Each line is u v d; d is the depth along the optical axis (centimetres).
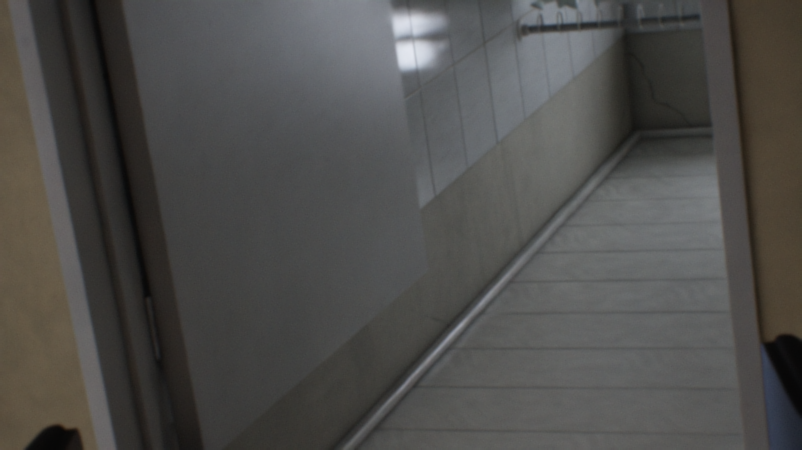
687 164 486.5
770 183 205.7
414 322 367.9
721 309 378.3
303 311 287.2
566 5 422.3
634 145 511.3
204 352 260.1
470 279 397.4
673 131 514.1
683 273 403.1
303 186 287.9
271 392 277.5
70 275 241.1
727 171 206.5
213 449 261.9
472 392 353.4
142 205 250.9
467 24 397.4
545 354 367.5
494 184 412.9
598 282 405.1
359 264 305.4
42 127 235.6
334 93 298.0
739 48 202.3
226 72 266.8
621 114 508.6
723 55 202.7
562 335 376.5
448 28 387.2
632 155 502.7
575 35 468.6
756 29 201.0
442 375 364.1
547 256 427.7
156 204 250.0
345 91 301.7
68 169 238.0
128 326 248.5
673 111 514.8
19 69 234.6
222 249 265.0
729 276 210.2
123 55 244.8
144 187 249.9
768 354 14.8
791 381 14.2
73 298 242.0
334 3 298.5
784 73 201.4
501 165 417.5
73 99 239.5
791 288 208.6
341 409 335.0
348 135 302.4
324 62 295.0
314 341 290.4
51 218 239.4
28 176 239.1
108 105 247.3
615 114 503.2
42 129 235.7
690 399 335.7
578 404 340.6
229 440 266.0
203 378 259.7
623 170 489.4
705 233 428.1
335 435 332.4
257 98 275.0
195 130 258.7
